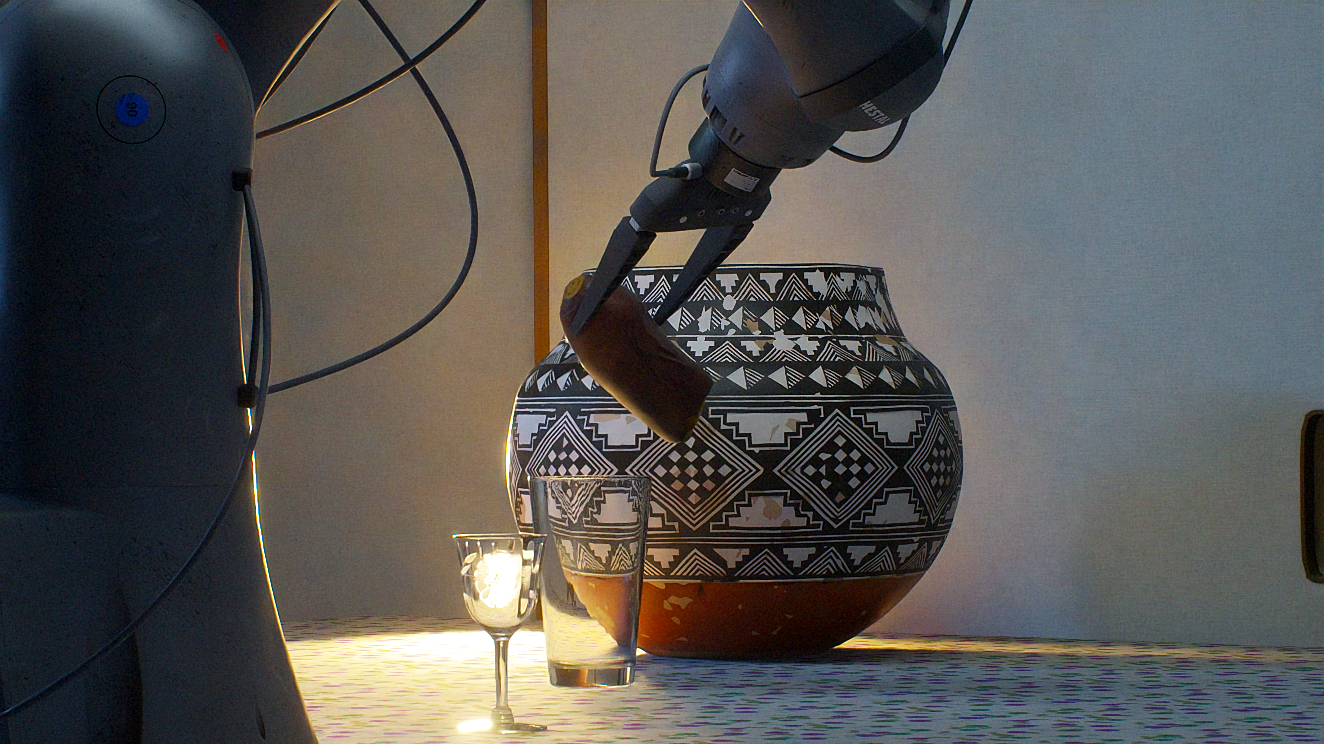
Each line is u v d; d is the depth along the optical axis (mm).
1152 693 2328
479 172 3355
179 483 1858
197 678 1840
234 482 1729
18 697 1790
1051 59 2952
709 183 2335
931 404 2647
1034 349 2961
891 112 2232
